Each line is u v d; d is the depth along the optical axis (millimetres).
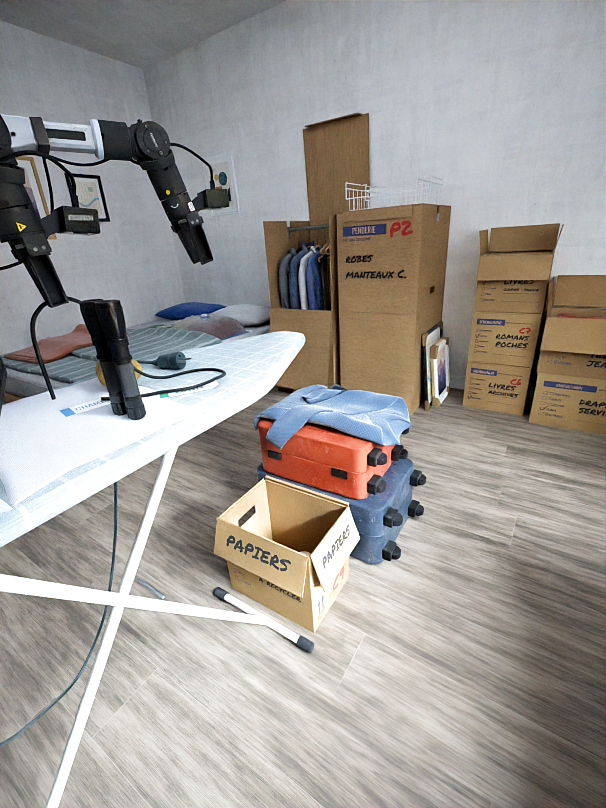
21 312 2841
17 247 540
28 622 1238
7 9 2363
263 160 2968
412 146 2383
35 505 403
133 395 562
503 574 1288
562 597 1195
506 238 2270
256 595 1238
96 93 3007
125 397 562
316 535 1328
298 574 1029
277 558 1064
